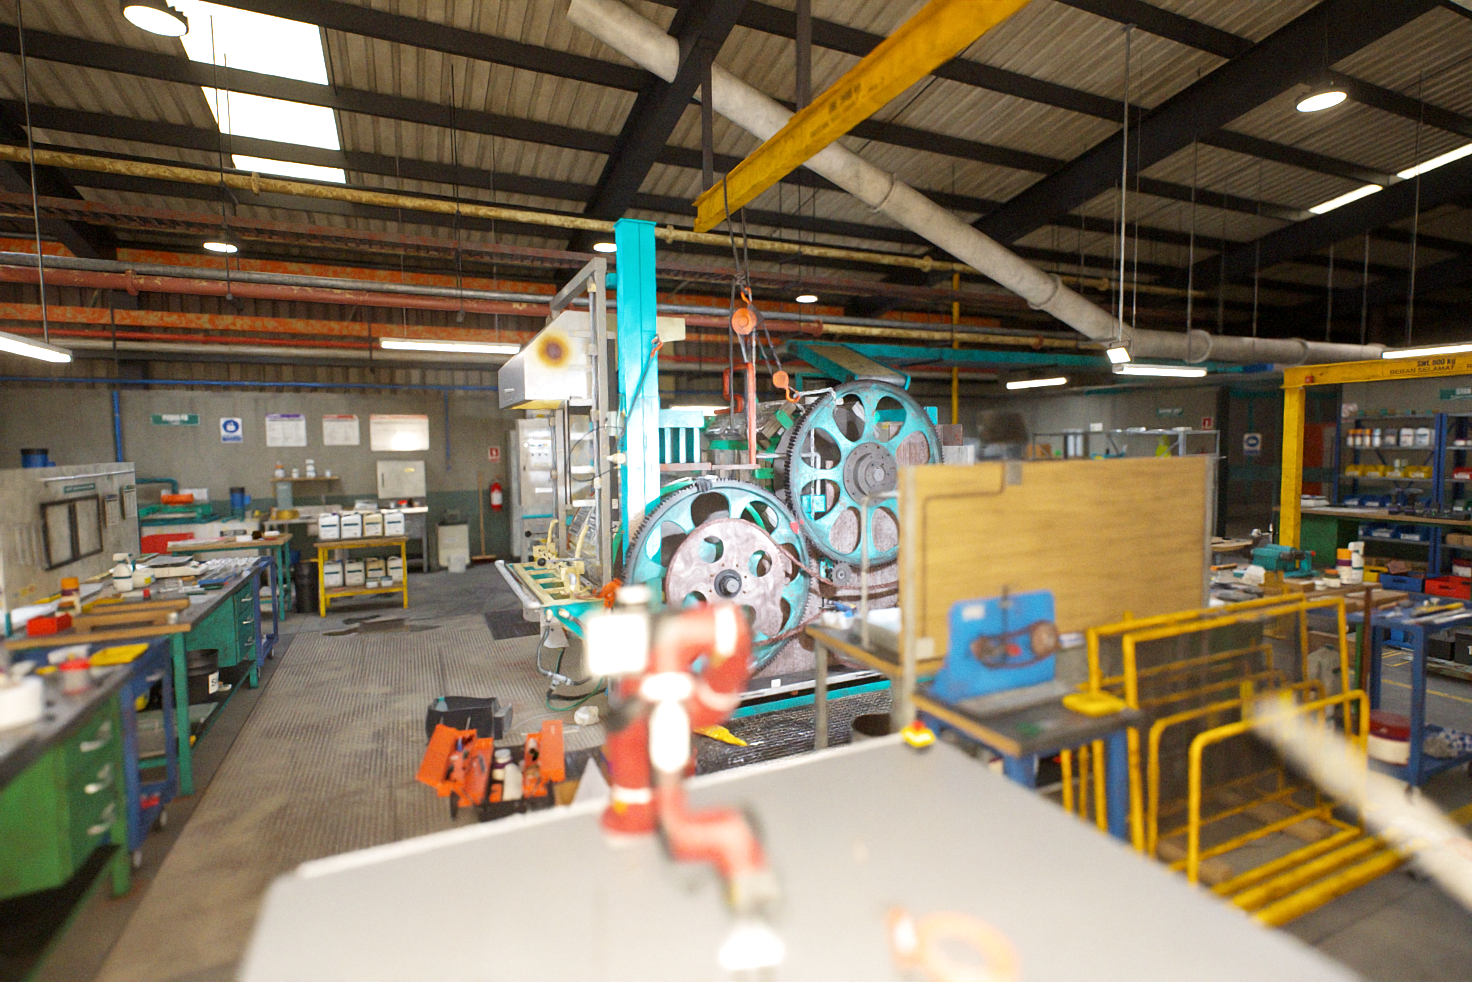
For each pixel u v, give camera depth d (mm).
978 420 2826
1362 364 5477
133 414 8475
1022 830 1816
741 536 4454
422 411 9785
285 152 6802
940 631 2678
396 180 7631
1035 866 1665
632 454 4364
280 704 4703
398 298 5920
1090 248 11190
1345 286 14396
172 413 8629
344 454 9414
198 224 5440
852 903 1539
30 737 2080
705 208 5225
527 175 7728
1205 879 2716
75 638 3270
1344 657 3171
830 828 1834
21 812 2265
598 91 6446
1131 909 1513
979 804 1945
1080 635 3015
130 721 2794
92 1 5091
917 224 6731
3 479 3204
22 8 5104
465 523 9778
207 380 8854
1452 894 2647
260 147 6717
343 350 9280
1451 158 9248
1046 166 8254
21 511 3339
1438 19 6510
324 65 5861
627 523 4398
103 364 8532
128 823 2809
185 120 6441
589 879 1635
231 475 8907
